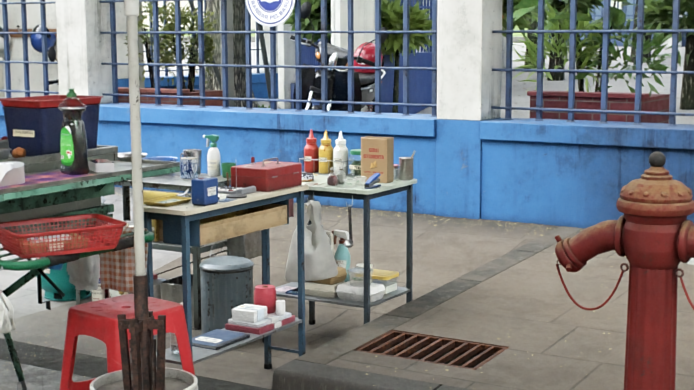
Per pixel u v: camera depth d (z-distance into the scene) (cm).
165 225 428.7
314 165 552.2
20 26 1296.7
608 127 658.2
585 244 366.4
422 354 454.5
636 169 656.4
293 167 469.4
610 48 734.0
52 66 1278.9
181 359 395.8
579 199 676.1
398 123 728.0
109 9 876.9
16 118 391.5
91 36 862.6
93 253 362.8
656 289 354.3
